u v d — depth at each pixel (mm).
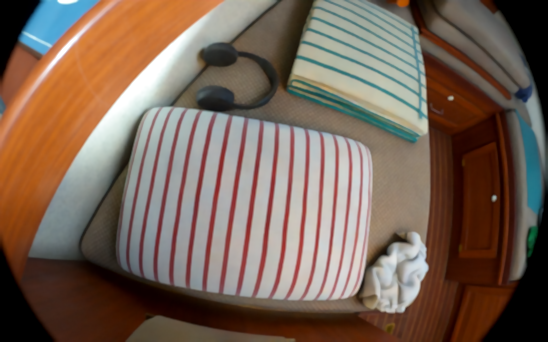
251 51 608
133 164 418
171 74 528
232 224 386
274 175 419
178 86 571
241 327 407
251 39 621
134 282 497
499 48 632
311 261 393
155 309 383
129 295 404
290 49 628
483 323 788
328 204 427
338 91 545
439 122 1289
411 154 618
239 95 571
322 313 567
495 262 808
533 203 735
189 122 424
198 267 377
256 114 567
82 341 175
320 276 400
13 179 77
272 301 477
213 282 384
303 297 411
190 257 376
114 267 439
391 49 593
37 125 83
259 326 428
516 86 768
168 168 403
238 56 599
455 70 879
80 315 234
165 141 415
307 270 390
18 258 92
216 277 382
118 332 243
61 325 179
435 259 1194
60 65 80
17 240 90
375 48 578
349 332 425
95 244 436
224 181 400
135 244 372
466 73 860
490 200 968
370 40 583
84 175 422
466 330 891
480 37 643
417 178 603
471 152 1191
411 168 607
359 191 455
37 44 102
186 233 380
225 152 407
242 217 390
